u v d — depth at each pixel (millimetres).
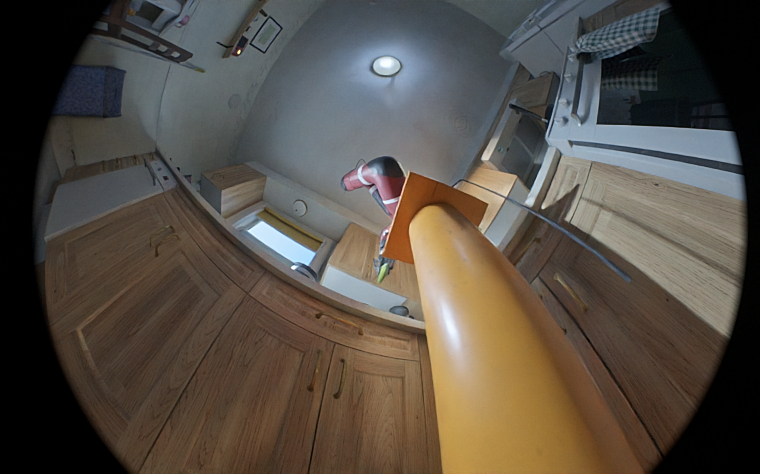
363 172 713
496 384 53
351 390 282
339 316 508
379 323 569
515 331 79
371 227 1897
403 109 1522
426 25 884
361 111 1532
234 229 454
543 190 350
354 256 1326
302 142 1655
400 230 431
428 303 187
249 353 210
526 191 857
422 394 329
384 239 1053
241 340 221
